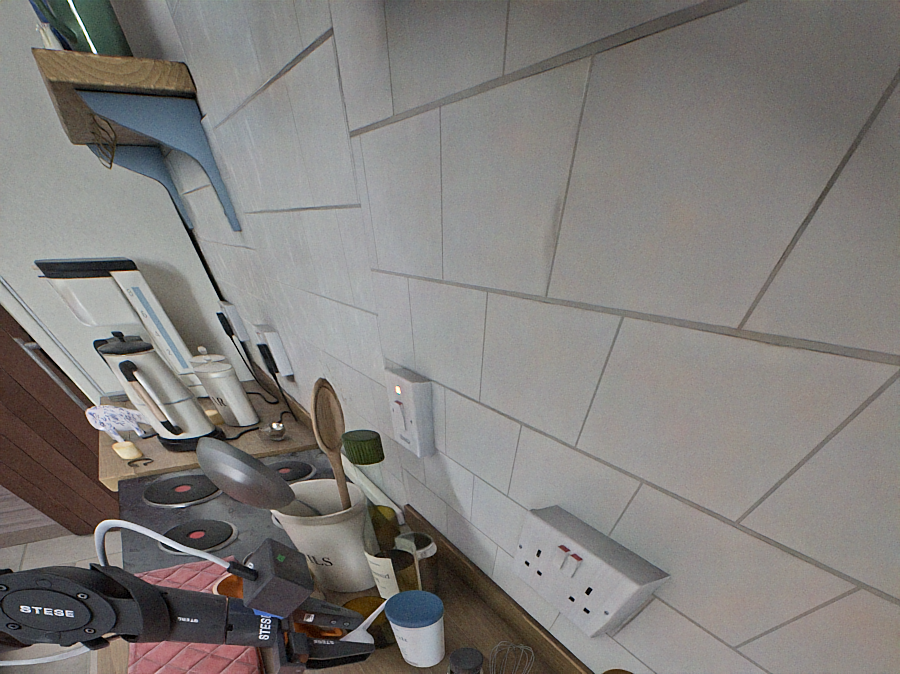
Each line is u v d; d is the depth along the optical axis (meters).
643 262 0.155
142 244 0.937
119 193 0.860
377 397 0.479
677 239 0.142
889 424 0.121
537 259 0.194
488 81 0.169
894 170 0.097
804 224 0.114
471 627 0.493
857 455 0.131
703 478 0.181
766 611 0.190
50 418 1.571
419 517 0.581
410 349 0.348
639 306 0.165
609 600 0.252
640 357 0.176
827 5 0.093
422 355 0.336
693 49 0.115
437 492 0.477
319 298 0.469
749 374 0.145
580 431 0.230
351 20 0.213
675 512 0.204
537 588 0.329
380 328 0.376
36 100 0.731
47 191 0.822
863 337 0.116
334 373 0.576
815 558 0.159
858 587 0.151
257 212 0.493
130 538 0.648
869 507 0.136
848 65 0.095
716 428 0.165
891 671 0.157
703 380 0.159
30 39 0.681
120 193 0.860
